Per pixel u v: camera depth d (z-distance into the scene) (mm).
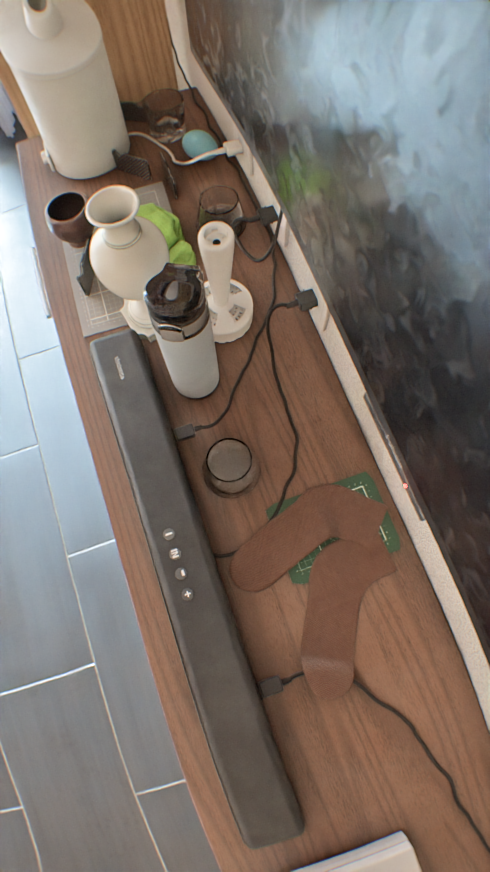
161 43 989
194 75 1030
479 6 209
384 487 785
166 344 661
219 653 672
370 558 750
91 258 702
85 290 875
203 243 679
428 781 668
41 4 737
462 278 298
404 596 740
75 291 900
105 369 792
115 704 1201
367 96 307
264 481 795
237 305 837
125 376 787
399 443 487
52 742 1180
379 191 354
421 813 655
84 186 972
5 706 1206
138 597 754
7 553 1309
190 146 932
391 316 411
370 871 583
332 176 421
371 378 500
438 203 290
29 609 1269
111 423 776
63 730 1188
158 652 732
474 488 374
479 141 227
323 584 744
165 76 1067
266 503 785
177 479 739
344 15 296
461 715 692
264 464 802
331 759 685
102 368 793
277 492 789
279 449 808
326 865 621
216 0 515
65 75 733
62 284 908
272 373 845
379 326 441
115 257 678
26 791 1146
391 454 516
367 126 327
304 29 349
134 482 742
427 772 672
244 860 649
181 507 727
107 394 782
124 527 784
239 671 665
